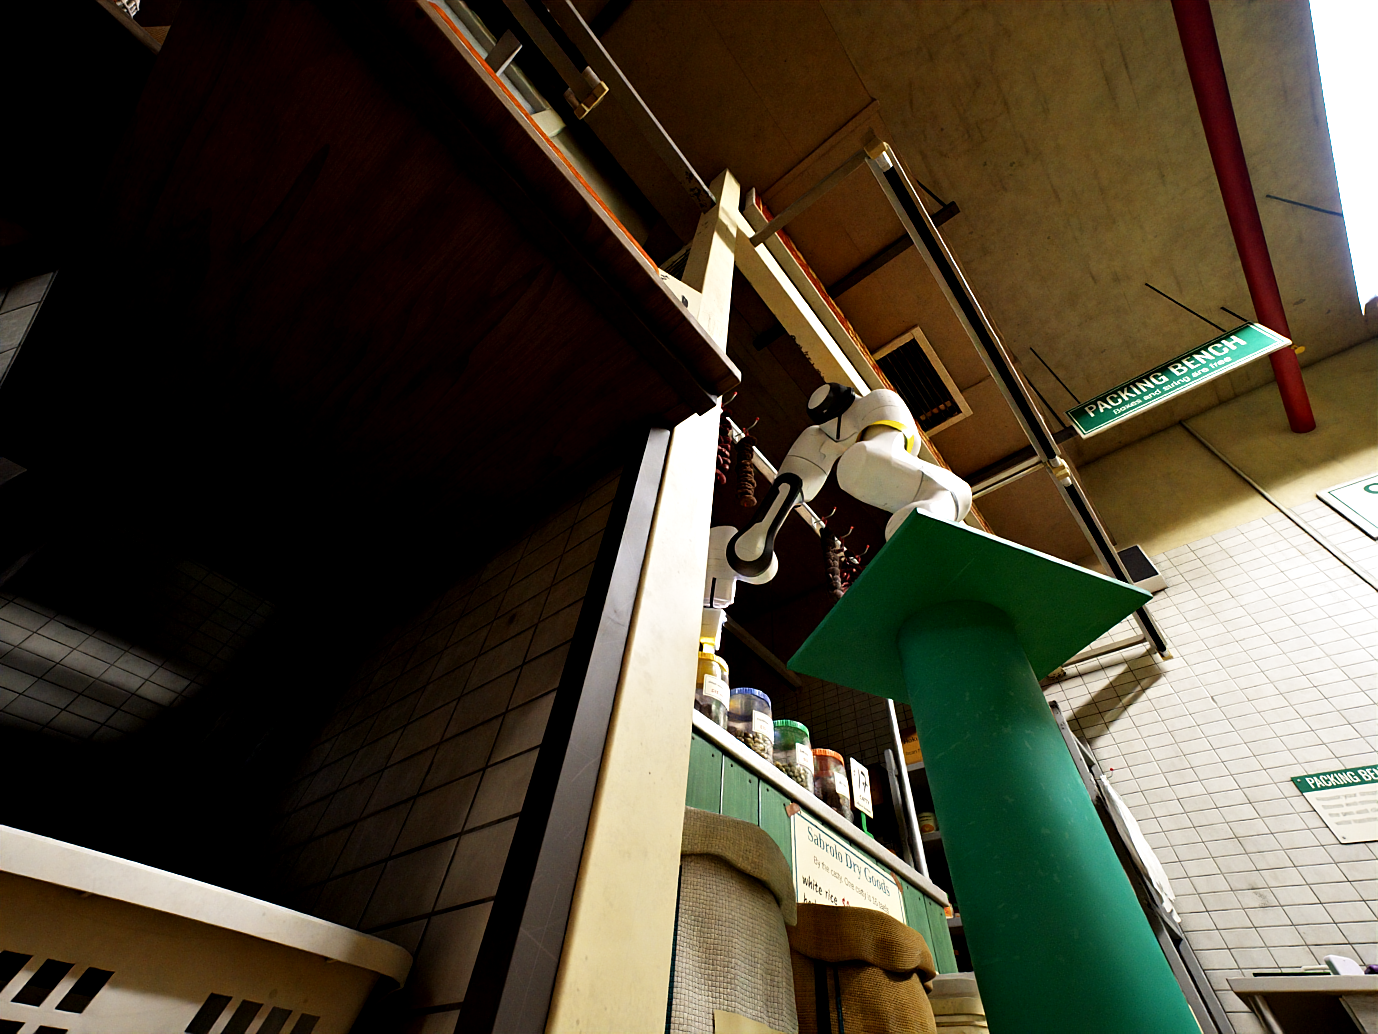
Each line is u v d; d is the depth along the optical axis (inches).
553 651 20.77
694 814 20.76
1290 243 109.13
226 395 28.41
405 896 16.80
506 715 19.94
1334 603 94.83
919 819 101.33
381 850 19.44
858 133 79.47
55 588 72.40
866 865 47.61
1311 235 108.16
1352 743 83.87
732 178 81.83
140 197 22.96
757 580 51.76
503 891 12.46
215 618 82.97
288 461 30.71
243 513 33.41
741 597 180.63
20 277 26.93
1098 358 125.01
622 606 18.69
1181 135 100.19
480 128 20.47
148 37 21.08
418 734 23.67
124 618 75.69
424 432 28.83
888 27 94.19
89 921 10.42
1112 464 136.78
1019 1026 18.32
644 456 24.47
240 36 19.49
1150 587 111.82
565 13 56.82
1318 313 116.31
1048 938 18.97
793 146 81.04
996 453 108.94
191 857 28.75
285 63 19.81
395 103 20.22
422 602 36.46
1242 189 90.37
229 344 26.65
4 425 30.63
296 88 20.22
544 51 58.46
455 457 29.65
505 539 32.98
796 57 74.94
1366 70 76.95
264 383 27.80
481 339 25.49
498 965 11.20
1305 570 99.94
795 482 51.49
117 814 46.71
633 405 26.95
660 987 13.03
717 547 52.96
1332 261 110.56
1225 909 81.16
